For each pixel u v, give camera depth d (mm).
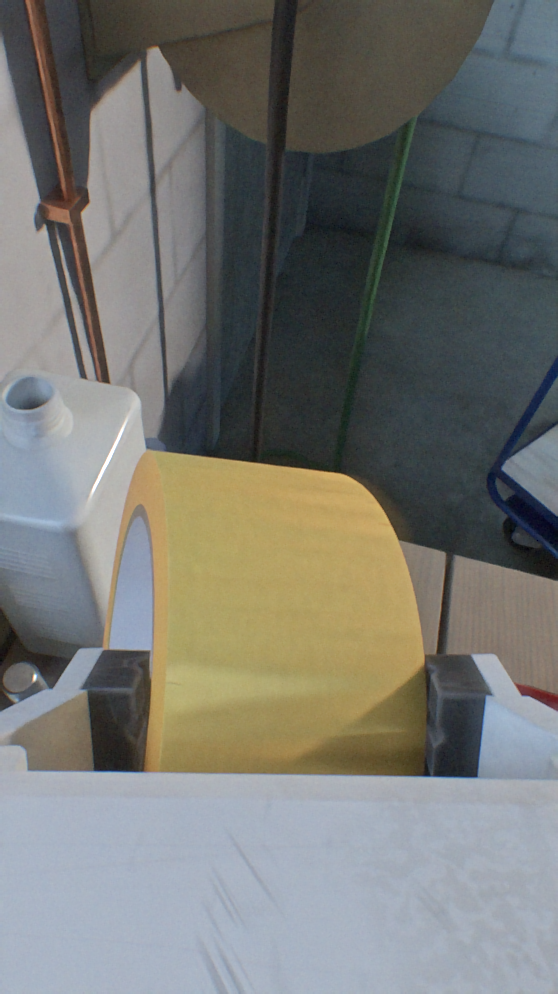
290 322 1983
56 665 420
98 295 777
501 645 459
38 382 289
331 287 2108
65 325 712
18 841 68
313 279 2124
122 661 121
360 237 2298
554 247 2183
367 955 57
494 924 59
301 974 55
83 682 114
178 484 129
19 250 588
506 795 76
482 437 1771
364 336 1055
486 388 1890
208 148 1037
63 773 80
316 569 123
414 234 2264
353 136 633
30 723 102
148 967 55
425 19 547
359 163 2119
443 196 2138
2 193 542
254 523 126
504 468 1400
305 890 63
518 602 481
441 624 478
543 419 1836
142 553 182
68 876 64
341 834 69
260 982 54
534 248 2202
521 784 78
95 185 700
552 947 57
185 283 1112
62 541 286
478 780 79
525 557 1548
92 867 65
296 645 114
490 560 1533
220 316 1362
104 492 300
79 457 292
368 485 1633
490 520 1604
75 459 291
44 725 104
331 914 60
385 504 1602
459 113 1935
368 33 564
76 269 668
